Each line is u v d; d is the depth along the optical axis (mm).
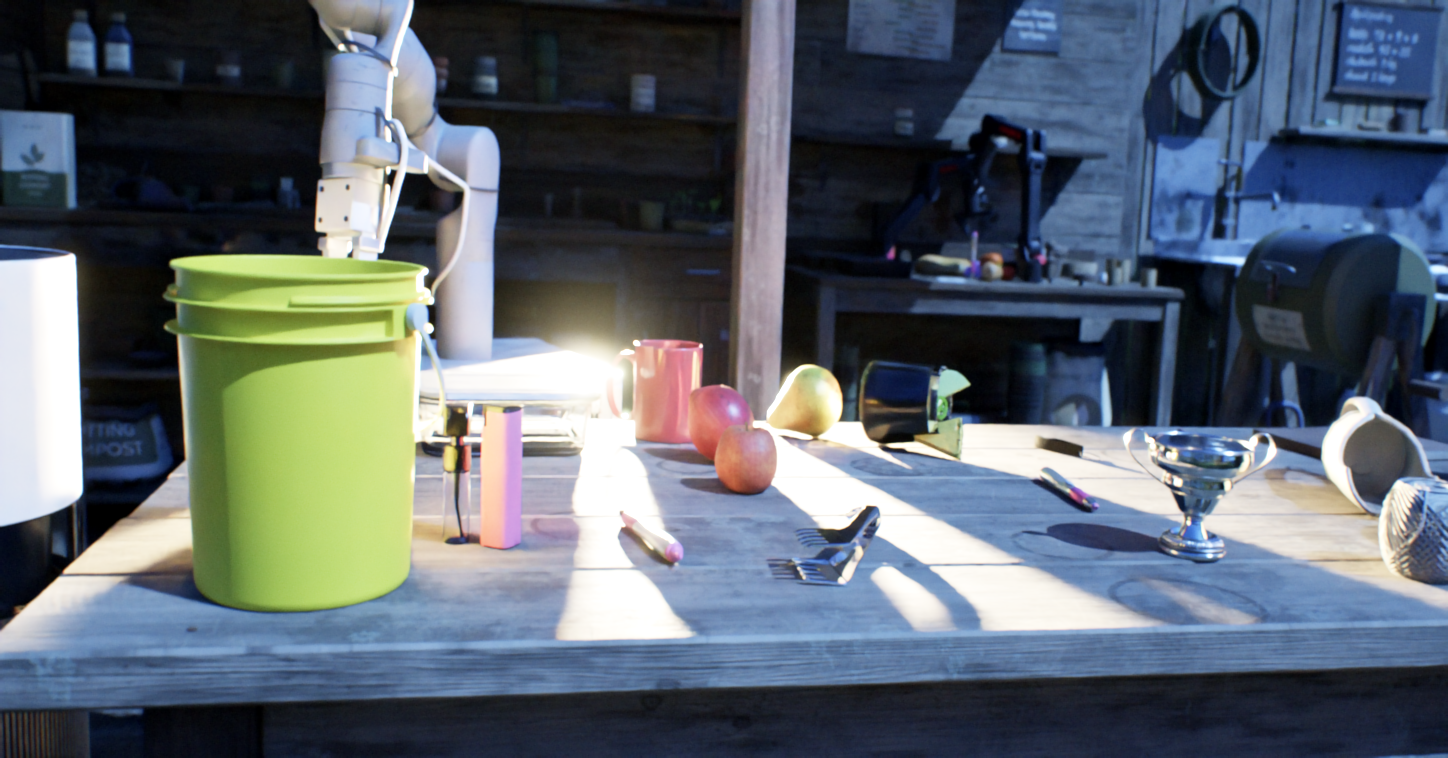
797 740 914
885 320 4794
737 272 2288
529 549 994
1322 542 1138
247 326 789
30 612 804
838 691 915
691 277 3995
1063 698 952
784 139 2245
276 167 4259
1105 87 4839
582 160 4488
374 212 1370
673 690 821
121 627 786
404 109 1833
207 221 3673
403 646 783
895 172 4721
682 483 1242
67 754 1100
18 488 1024
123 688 751
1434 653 933
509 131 4424
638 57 4477
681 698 892
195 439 822
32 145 3610
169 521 1021
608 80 4467
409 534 895
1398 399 5393
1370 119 5183
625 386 4014
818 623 858
